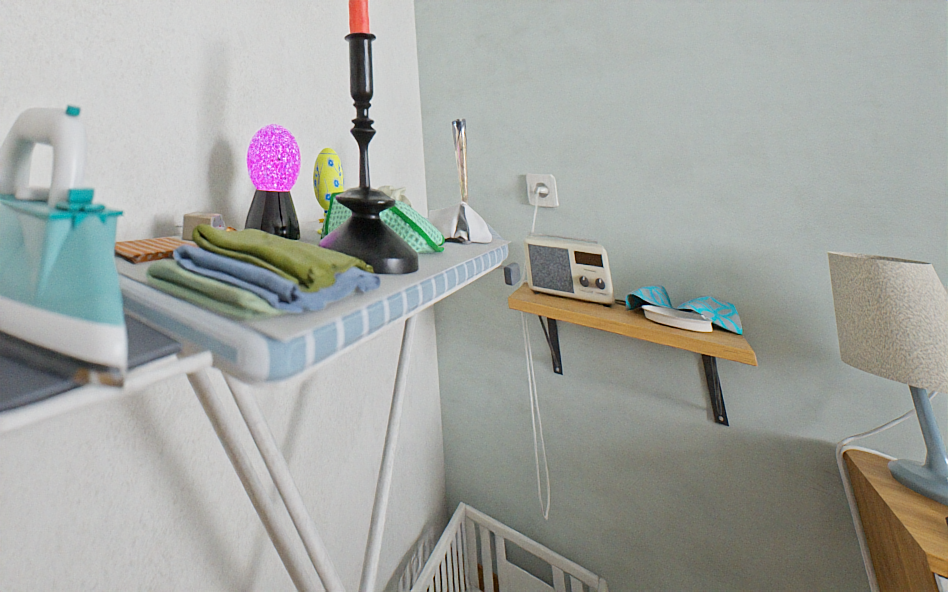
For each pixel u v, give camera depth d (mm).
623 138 1249
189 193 752
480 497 1303
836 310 876
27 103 568
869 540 845
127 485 597
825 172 994
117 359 254
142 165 688
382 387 1159
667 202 1160
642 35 1267
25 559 495
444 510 1339
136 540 596
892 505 725
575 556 1141
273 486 805
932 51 931
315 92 1112
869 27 993
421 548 1196
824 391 935
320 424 936
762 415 984
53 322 275
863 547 836
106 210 331
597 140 1288
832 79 1014
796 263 995
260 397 812
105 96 656
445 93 1625
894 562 752
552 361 1251
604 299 1109
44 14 602
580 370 1209
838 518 893
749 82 1103
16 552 490
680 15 1219
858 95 984
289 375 290
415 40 1745
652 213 1175
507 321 1348
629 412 1128
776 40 1087
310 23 1142
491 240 794
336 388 1000
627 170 1229
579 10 1387
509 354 1327
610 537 1105
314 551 474
